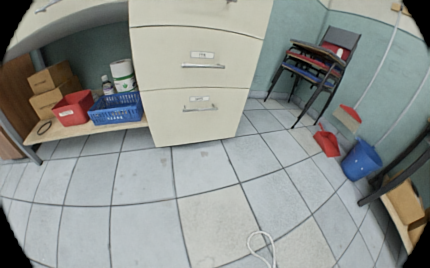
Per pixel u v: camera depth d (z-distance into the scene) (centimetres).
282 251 33.3
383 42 32.4
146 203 41.6
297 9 65.4
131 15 18.9
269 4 25.1
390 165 41.8
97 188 39.5
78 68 51.2
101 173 45.1
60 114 31.1
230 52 34.8
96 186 40.0
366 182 59.5
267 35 80.8
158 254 29.0
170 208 42.4
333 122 96.9
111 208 35.9
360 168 52.3
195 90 41.0
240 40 32.6
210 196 48.8
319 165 69.0
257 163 65.0
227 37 31.0
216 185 52.9
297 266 27.9
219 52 33.9
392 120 42.1
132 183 46.2
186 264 28.4
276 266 29.0
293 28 78.8
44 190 25.8
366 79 57.7
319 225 40.3
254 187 54.3
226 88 44.2
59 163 39.4
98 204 35.0
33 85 23.0
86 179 40.3
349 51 60.3
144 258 26.7
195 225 39.3
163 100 39.6
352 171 58.3
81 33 38.0
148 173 51.4
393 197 26.8
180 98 41.3
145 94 35.8
